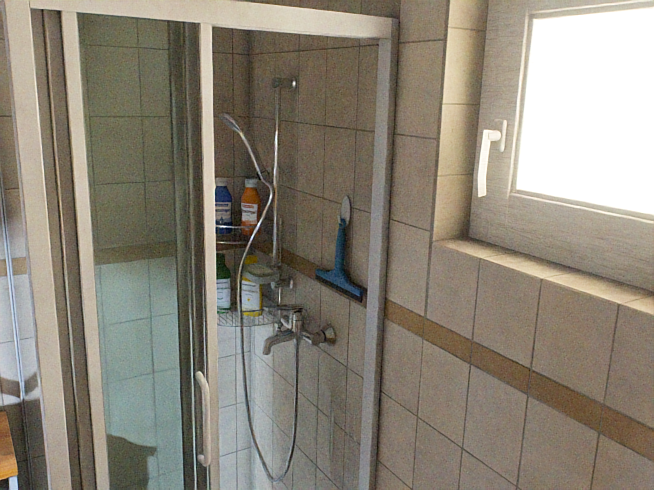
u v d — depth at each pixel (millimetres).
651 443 946
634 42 1019
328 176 1670
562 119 1153
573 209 1120
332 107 1615
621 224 1042
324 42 1615
